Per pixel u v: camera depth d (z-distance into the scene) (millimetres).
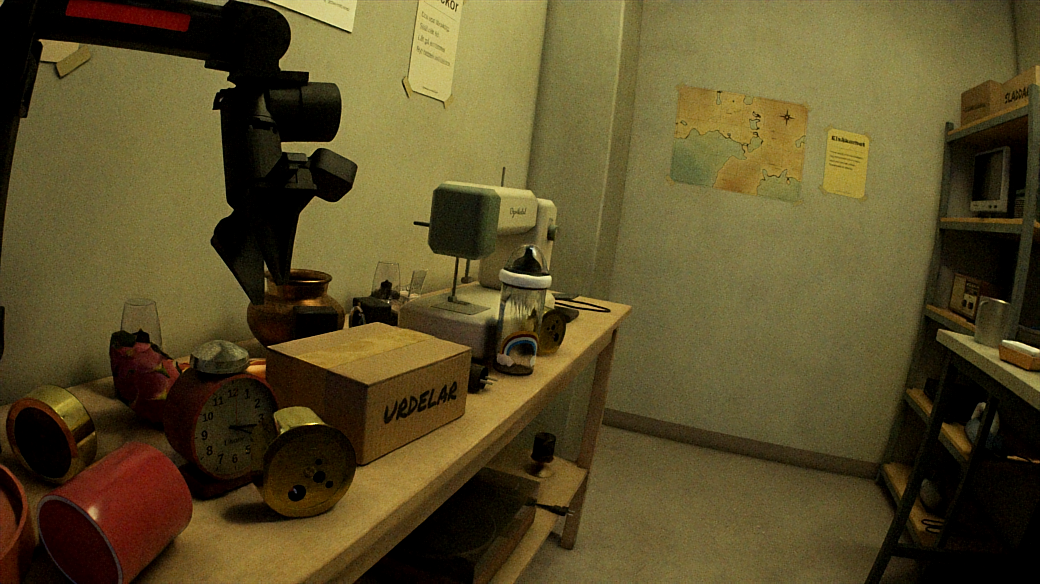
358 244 1203
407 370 614
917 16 1960
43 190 551
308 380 596
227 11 467
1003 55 1778
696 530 1926
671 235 2639
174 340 797
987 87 1594
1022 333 1359
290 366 608
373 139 1174
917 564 1597
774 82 2333
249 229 540
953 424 1715
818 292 2386
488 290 1209
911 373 2172
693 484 2293
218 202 831
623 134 2096
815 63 2234
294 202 490
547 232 1198
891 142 2139
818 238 2356
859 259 2284
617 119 1959
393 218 1308
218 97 504
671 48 2503
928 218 2109
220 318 881
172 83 696
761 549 1793
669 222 2634
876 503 2104
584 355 1142
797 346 2456
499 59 1654
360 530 463
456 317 963
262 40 481
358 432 570
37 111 516
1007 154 1545
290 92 523
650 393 2774
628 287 2754
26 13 343
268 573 383
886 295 2246
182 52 468
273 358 621
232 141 494
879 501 2121
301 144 978
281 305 805
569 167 1989
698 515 2035
